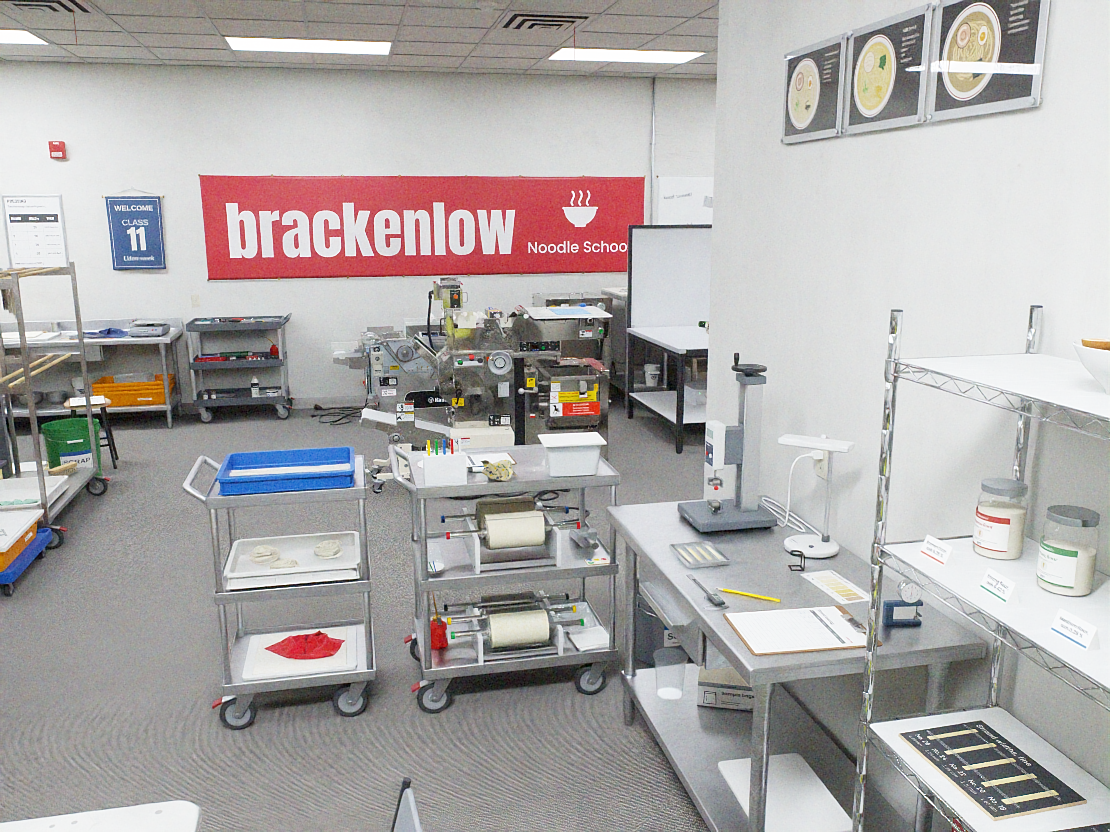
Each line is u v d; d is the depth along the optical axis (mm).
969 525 2276
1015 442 2034
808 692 3156
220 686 3630
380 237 8528
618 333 9229
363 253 8525
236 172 8159
